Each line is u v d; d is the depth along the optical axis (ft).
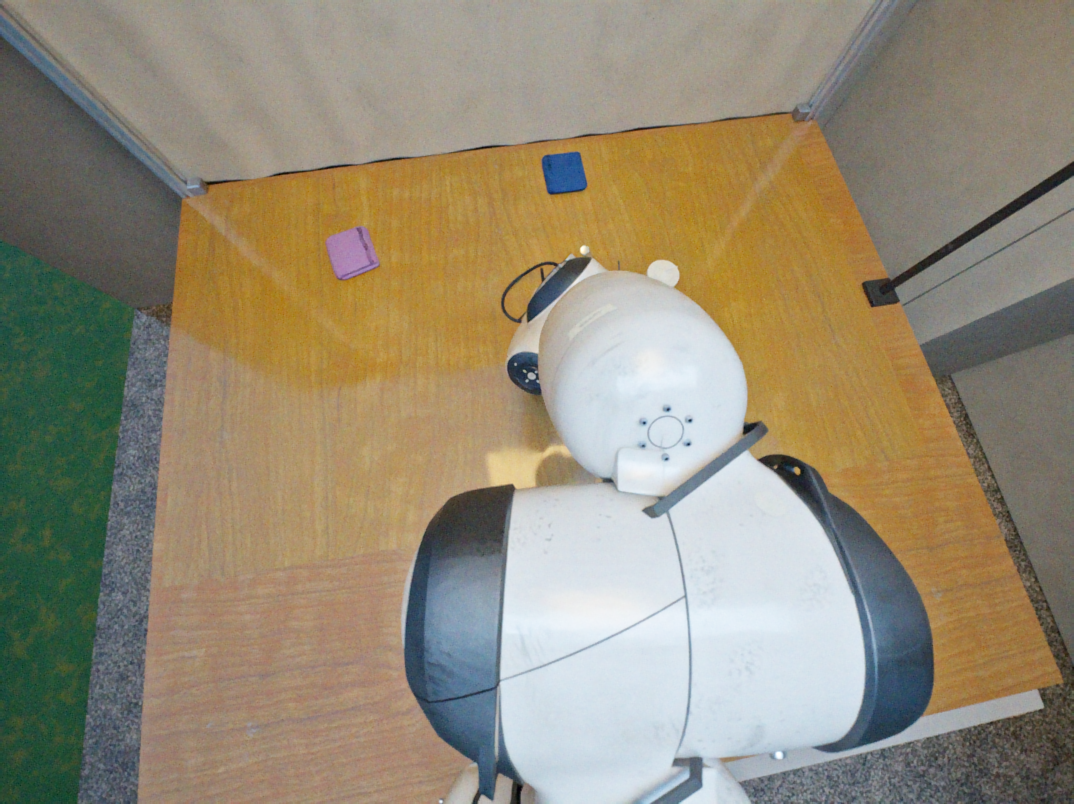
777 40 2.753
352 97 2.657
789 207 3.053
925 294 3.365
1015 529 4.685
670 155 3.171
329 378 2.644
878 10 2.564
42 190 3.502
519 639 0.450
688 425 0.548
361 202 3.018
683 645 0.437
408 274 2.858
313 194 3.033
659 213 3.022
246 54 2.313
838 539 0.505
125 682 4.162
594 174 3.112
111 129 2.462
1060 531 4.262
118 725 4.058
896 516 2.459
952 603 2.329
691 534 0.501
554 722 0.448
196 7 2.076
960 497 2.494
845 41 2.811
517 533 0.514
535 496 0.579
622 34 2.552
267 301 2.789
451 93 2.735
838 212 3.059
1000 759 4.064
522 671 0.446
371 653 2.229
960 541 2.423
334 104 2.666
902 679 0.447
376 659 2.221
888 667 0.444
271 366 2.662
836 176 3.151
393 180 3.075
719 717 0.437
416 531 2.396
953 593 2.344
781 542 0.498
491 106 2.884
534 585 0.468
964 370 5.006
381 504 2.435
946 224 3.125
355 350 2.699
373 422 2.569
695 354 0.541
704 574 0.468
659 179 3.107
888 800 3.965
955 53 2.885
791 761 2.122
